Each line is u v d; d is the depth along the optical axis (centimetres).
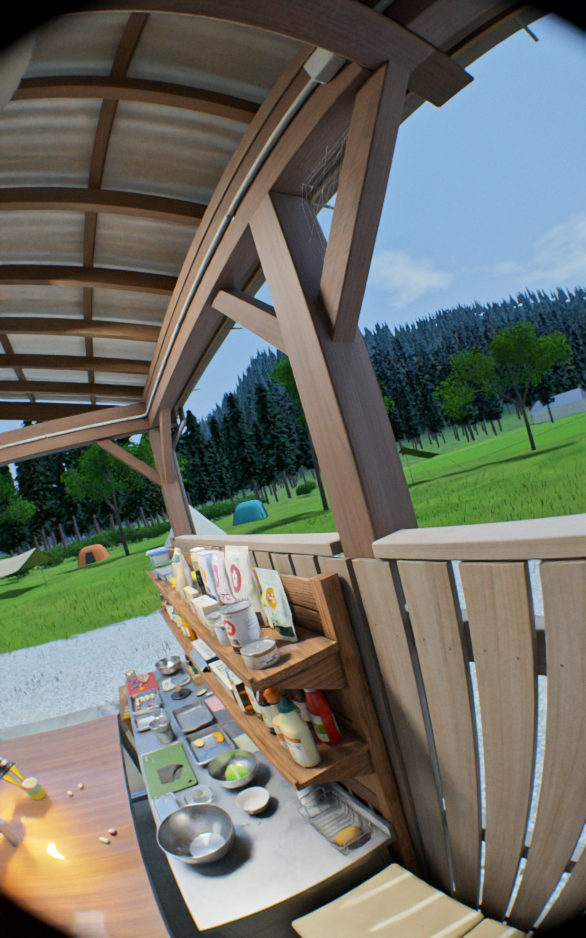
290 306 70.9
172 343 151.8
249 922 42.4
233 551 97.2
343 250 58.2
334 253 60.3
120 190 90.5
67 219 97.0
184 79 53.7
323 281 64.9
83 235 107.9
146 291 136.7
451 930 27.4
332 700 80.8
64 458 4426.8
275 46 46.2
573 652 32.9
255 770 106.5
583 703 31.1
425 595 54.1
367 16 22.4
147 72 47.8
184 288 127.8
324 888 55.7
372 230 56.3
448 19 20.8
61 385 225.8
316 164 61.7
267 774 110.8
